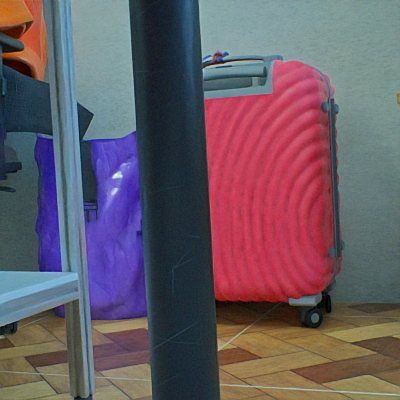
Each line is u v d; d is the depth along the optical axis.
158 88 0.262
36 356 1.653
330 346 1.596
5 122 1.852
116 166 1.961
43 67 2.270
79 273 1.265
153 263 0.269
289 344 1.632
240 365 1.492
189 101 0.263
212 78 1.775
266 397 1.289
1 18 1.824
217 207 1.782
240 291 1.781
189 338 0.267
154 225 0.267
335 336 1.678
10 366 1.583
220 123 1.758
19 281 1.195
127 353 1.634
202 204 0.269
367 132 1.982
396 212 1.972
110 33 2.226
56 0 1.233
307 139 1.695
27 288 1.135
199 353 0.269
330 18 1.992
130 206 1.957
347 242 2.024
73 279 1.248
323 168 1.732
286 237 1.727
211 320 0.273
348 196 2.013
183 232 0.264
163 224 0.265
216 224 1.786
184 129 0.263
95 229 1.946
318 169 1.710
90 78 2.261
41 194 2.061
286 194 1.716
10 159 2.028
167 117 0.262
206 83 1.830
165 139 0.263
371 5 1.952
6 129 1.886
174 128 0.262
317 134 1.706
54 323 1.984
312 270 1.719
